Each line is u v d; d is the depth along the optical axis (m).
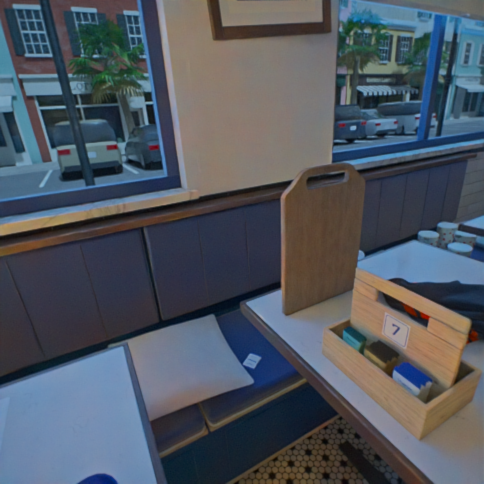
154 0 0.913
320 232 0.652
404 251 0.957
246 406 0.831
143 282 1.060
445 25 1.511
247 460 0.939
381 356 0.464
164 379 0.784
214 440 0.843
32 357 0.961
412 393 0.417
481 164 1.977
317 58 1.165
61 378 0.560
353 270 0.746
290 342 0.608
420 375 0.424
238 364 0.858
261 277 1.305
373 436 0.422
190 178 1.083
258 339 1.034
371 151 1.548
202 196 1.126
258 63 1.063
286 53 1.099
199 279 1.163
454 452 0.387
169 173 1.104
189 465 0.819
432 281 0.779
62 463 0.412
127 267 1.017
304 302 0.702
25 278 0.884
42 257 0.888
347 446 1.095
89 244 0.938
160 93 1.004
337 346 0.521
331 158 1.357
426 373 0.440
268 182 1.242
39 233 0.901
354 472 1.037
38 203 0.942
